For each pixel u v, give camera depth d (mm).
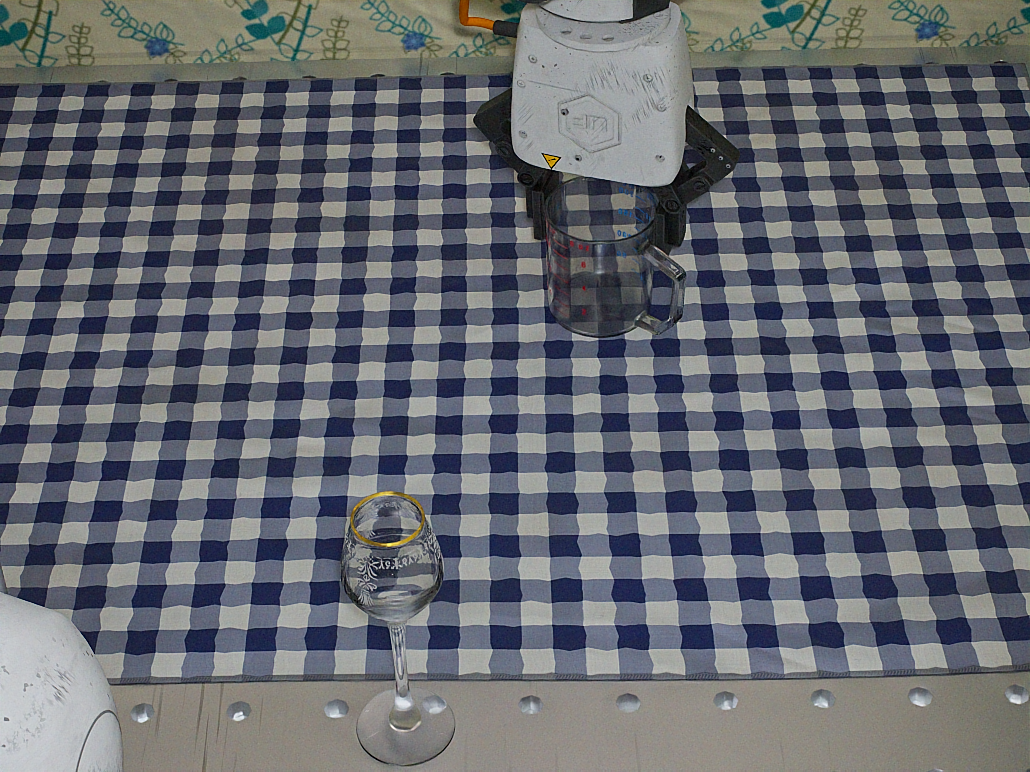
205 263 1315
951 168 1375
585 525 1138
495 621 1087
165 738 1035
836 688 1051
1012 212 1339
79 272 1311
